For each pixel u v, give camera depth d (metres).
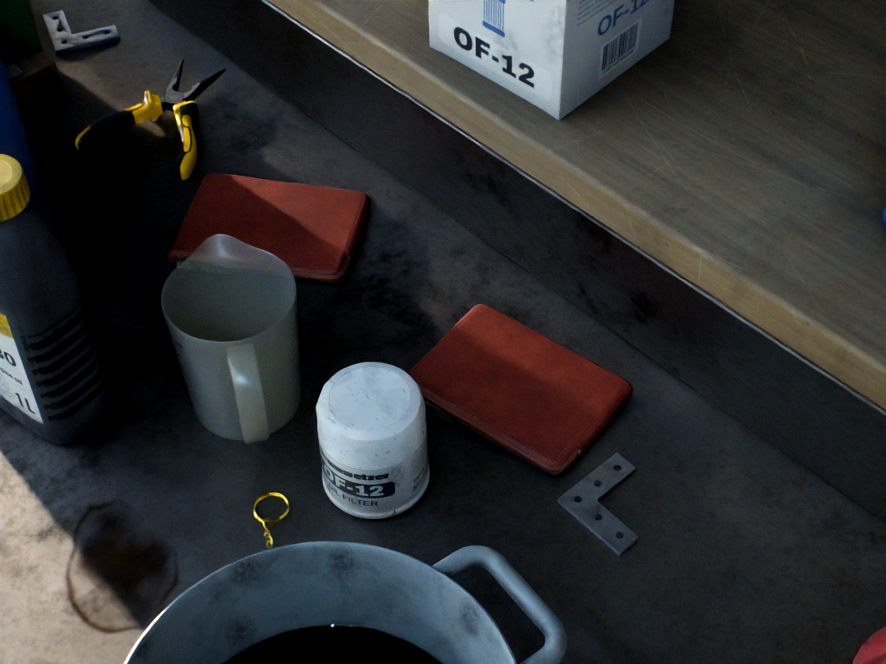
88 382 1.019
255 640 0.911
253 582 0.887
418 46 0.709
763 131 0.666
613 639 0.940
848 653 0.934
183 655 0.874
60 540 0.992
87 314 1.132
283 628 0.916
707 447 1.045
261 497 1.012
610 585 0.968
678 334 1.057
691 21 0.722
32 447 1.045
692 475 1.028
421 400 0.963
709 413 1.066
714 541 0.991
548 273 1.141
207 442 1.048
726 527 0.999
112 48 1.358
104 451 1.042
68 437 1.034
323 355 1.104
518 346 1.093
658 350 1.087
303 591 0.903
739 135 0.664
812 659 0.931
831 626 0.947
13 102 1.038
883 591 0.965
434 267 1.167
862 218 0.627
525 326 1.107
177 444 1.046
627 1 0.660
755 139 0.662
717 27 0.719
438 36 0.699
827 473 1.016
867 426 0.958
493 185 1.132
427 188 1.208
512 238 1.153
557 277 1.135
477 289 1.150
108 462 1.036
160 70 1.337
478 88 0.687
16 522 1.002
